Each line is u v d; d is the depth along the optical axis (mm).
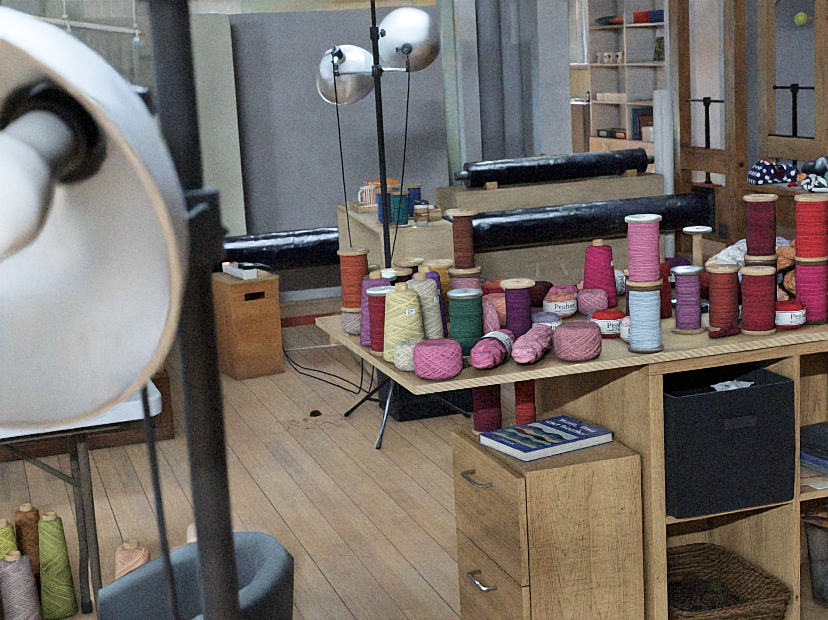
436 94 8322
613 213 7504
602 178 7768
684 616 3174
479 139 10507
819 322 3246
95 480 5053
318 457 5184
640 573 3183
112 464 5241
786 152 7649
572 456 3144
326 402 5983
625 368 3179
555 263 7689
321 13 8024
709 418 3103
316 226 8225
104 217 734
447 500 4617
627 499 3140
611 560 3153
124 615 2449
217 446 868
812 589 3510
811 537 3447
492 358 2936
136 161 594
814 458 3370
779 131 11731
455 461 3447
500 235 7312
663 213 7591
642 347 3056
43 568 3794
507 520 3136
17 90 720
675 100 7930
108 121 586
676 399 3073
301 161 8131
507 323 3189
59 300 741
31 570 3508
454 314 3072
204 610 890
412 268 3558
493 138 10585
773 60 7742
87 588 3827
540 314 3265
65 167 732
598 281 3561
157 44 820
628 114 12320
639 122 12246
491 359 2936
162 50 818
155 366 654
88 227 739
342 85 5274
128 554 3509
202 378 857
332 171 8200
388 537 4300
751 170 6581
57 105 712
